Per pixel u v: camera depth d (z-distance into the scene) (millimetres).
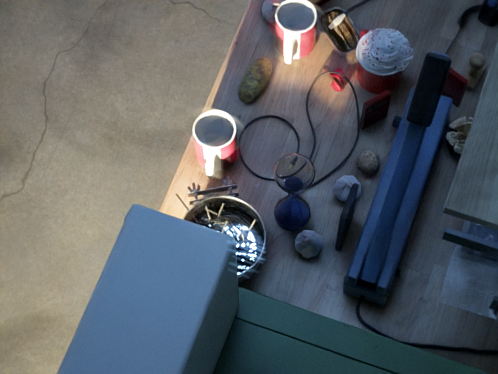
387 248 1993
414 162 1938
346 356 1394
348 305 2070
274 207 2149
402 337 2045
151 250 1215
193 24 3345
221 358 1393
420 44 2290
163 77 3274
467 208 1525
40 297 3009
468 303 2070
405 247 2114
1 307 2999
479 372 1384
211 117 2144
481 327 2051
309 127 2217
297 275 2094
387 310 2066
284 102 2239
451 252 2110
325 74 2264
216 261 1209
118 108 3234
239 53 2285
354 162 2185
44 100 3247
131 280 1202
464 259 2077
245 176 2175
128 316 1186
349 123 2219
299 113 2229
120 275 1204
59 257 3054
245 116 2227
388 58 2143
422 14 2318
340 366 1388
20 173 3155
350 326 1408
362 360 1391
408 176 1944
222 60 3295
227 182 2108
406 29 2304
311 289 2083
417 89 1892
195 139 2104
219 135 2202
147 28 3341
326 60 2277
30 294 3013
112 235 3078
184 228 1225
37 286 3021
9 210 3110
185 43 3319
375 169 2155
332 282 2088
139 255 1213
